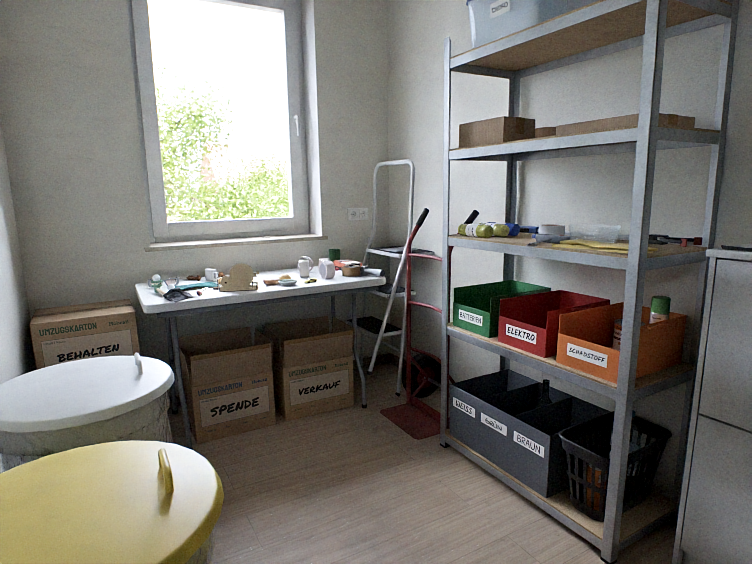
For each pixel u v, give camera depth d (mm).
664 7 1232
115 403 1053
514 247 1757
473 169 2511
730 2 1416
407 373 2703
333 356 2635
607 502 1521
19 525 642
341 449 2284
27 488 726
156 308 2051
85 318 2162
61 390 1099
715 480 1390
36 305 2375
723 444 1361
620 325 1694
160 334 2686
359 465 2147
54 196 2341
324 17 2854
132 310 2284
